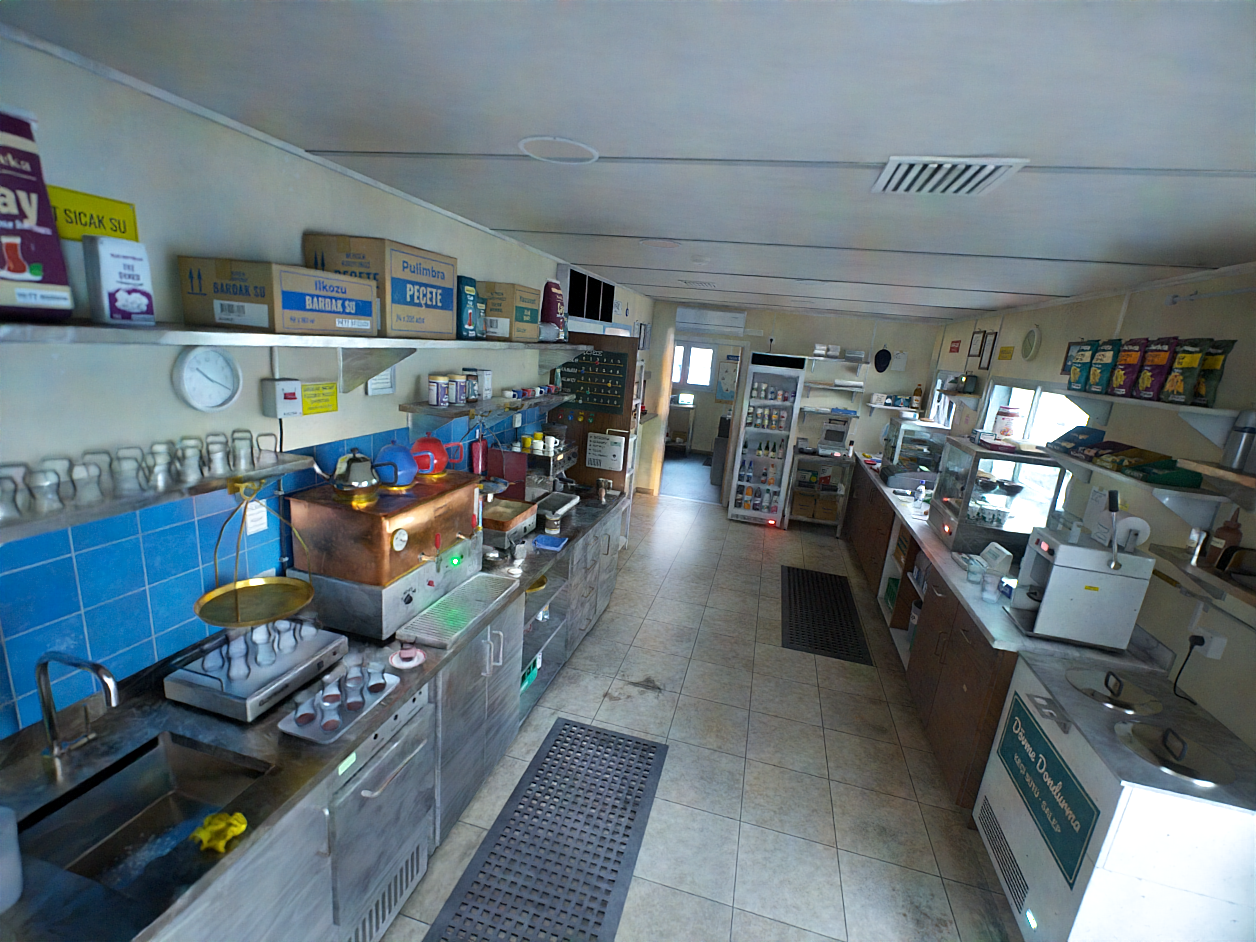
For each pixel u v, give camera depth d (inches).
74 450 52.18
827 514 252.23
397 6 35.61
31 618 50.67
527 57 40.69
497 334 107.97
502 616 90.14
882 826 97.60
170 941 41.12
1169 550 78.67
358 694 64.17
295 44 42.11
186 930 42.28
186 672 60.61
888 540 176.84
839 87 40.73
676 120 49.64
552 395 145.70
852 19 32.43
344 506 72.50
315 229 74.54
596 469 159.40
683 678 135.15
